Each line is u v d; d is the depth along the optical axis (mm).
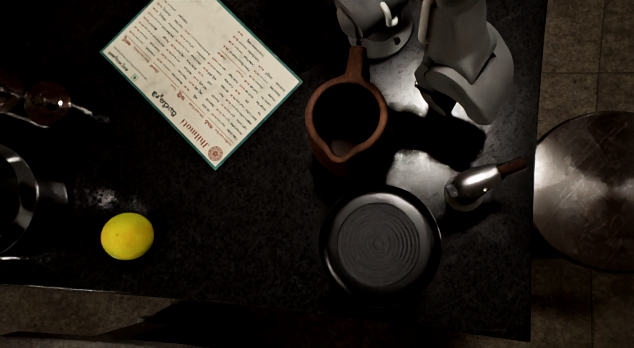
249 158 836
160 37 887
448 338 1455
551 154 1039
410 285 490
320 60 841
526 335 740
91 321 1616
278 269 804
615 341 1399
